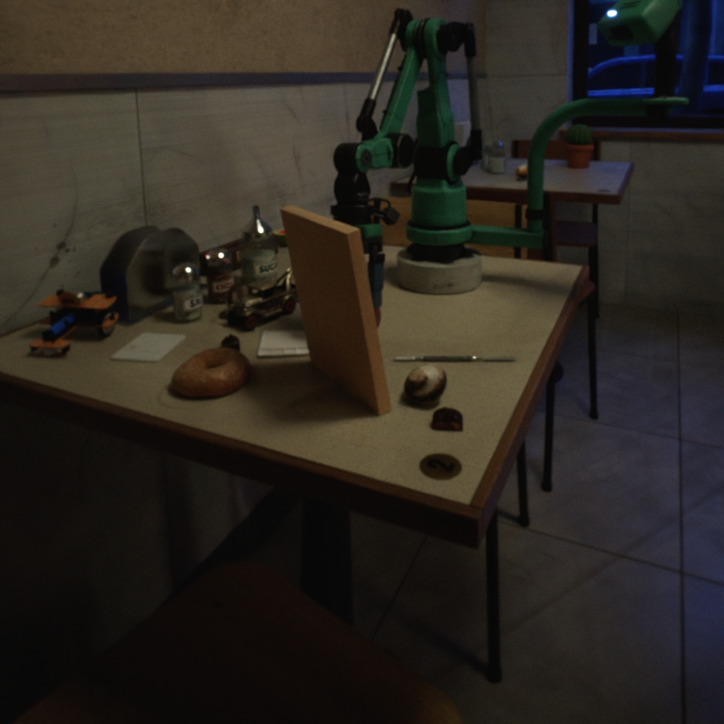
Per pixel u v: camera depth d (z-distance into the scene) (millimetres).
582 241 2420
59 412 699
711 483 1668
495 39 3068
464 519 495
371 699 649
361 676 675
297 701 649
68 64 969
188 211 1226
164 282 969
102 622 1071
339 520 983
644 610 1278
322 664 690
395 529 1526
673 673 1140
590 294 1900
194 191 1239
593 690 1113
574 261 3047
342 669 684
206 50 1254
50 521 971
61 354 803
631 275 2941
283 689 662
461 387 696
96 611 1058
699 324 2723
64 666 1003
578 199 1829
